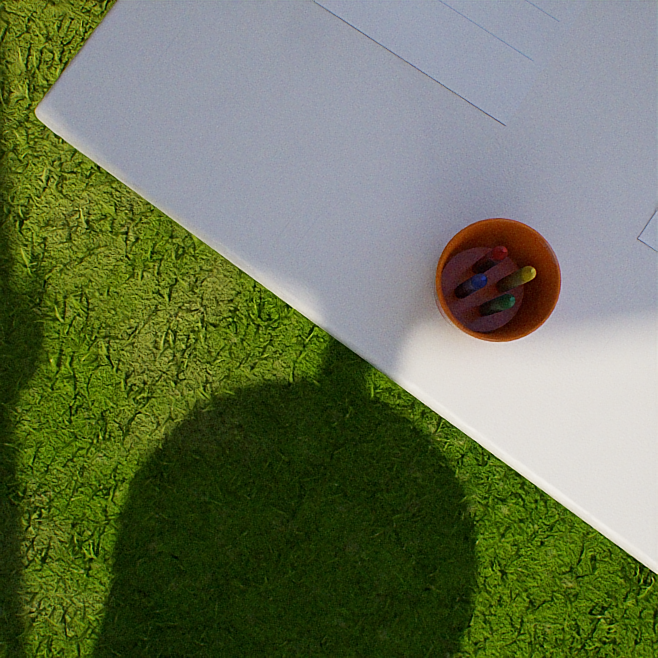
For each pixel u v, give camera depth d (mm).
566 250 574
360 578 1102
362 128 577
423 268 573
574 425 570
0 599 1101
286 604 1101
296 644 1099
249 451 1107
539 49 577
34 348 1112
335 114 577
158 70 578
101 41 579
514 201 575
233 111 577
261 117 577
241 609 1100
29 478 1106
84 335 1112
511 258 567
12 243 1116
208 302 1114
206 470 1106
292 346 1112
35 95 1110
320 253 574
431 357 571
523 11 578
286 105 577
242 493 1105
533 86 578
